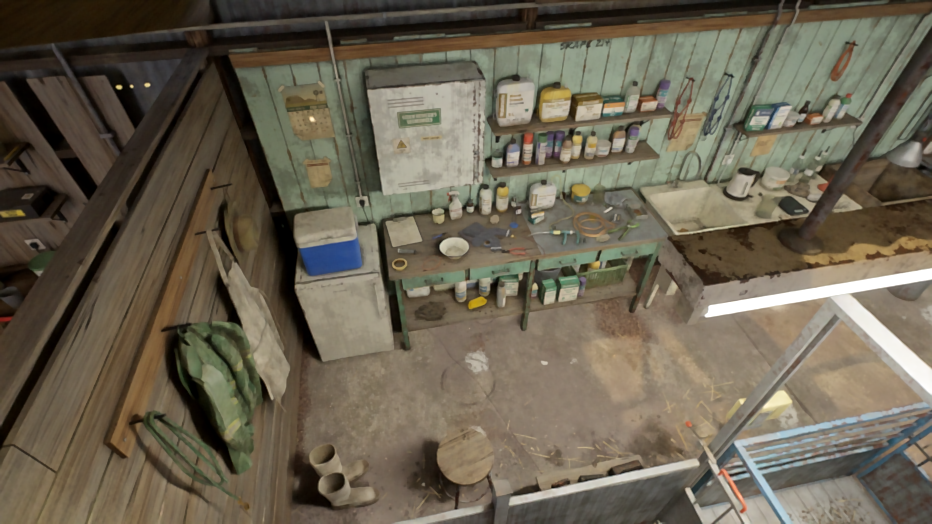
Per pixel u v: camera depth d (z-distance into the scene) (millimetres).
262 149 3065
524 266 3182
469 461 2526
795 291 644
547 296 3549
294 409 3110
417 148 2754
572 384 3376
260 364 2359
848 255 633
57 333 1218
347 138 2933
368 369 3485
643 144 3357
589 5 2829
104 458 1217
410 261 3083
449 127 2701
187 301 1807
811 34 3063
